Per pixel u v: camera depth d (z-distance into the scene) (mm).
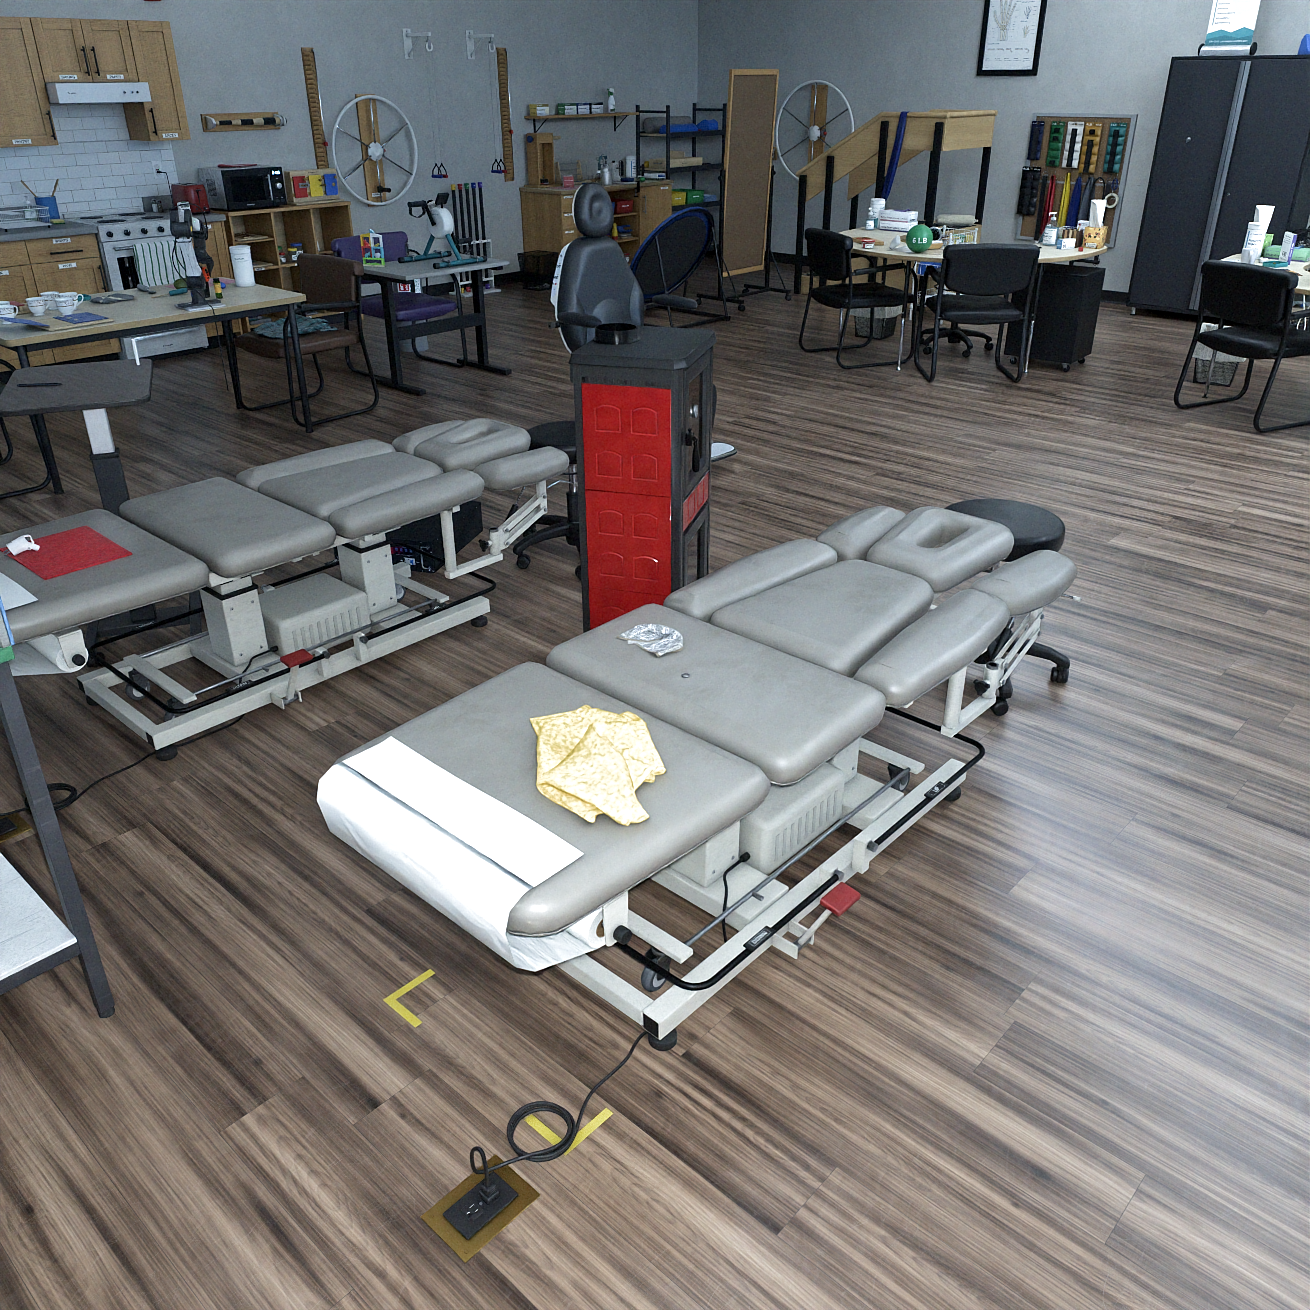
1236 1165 1993
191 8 7735
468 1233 1876
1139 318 8861
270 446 5919
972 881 2698
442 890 1816
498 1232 1883
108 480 3586
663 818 1900
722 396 6786
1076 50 8979
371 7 8692
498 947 1772
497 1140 2049
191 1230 1893
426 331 6981
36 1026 2302
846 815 2724
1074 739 3270
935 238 7155
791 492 5219
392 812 1919
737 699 2255
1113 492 5192
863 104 10375
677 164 11157
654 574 3123
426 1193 1953
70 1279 1816
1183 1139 2042
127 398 3096
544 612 4066
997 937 2523
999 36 9335
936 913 2596
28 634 2741
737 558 4510
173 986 2402
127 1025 2303
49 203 7308
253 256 8531
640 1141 2045
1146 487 5252
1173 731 3306
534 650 3797
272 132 8420
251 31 8080
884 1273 1817
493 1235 1878
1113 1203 1927
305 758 3203
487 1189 1915
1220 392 6800
